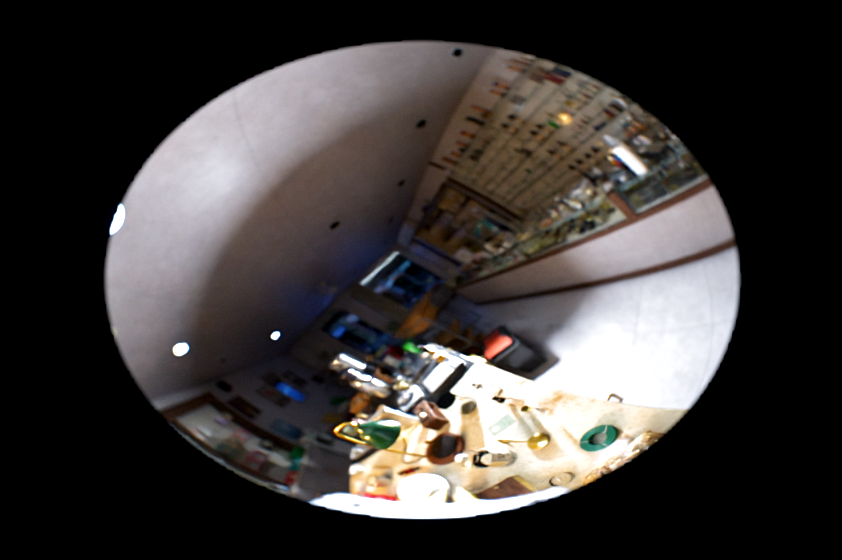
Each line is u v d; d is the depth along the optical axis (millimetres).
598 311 1149
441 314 5081
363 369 1142
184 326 755
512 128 1202
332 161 1134
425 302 2411
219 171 449
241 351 1931
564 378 946
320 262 2617
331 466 746
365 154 1339
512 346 1192
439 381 680
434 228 4327
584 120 691
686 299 417
